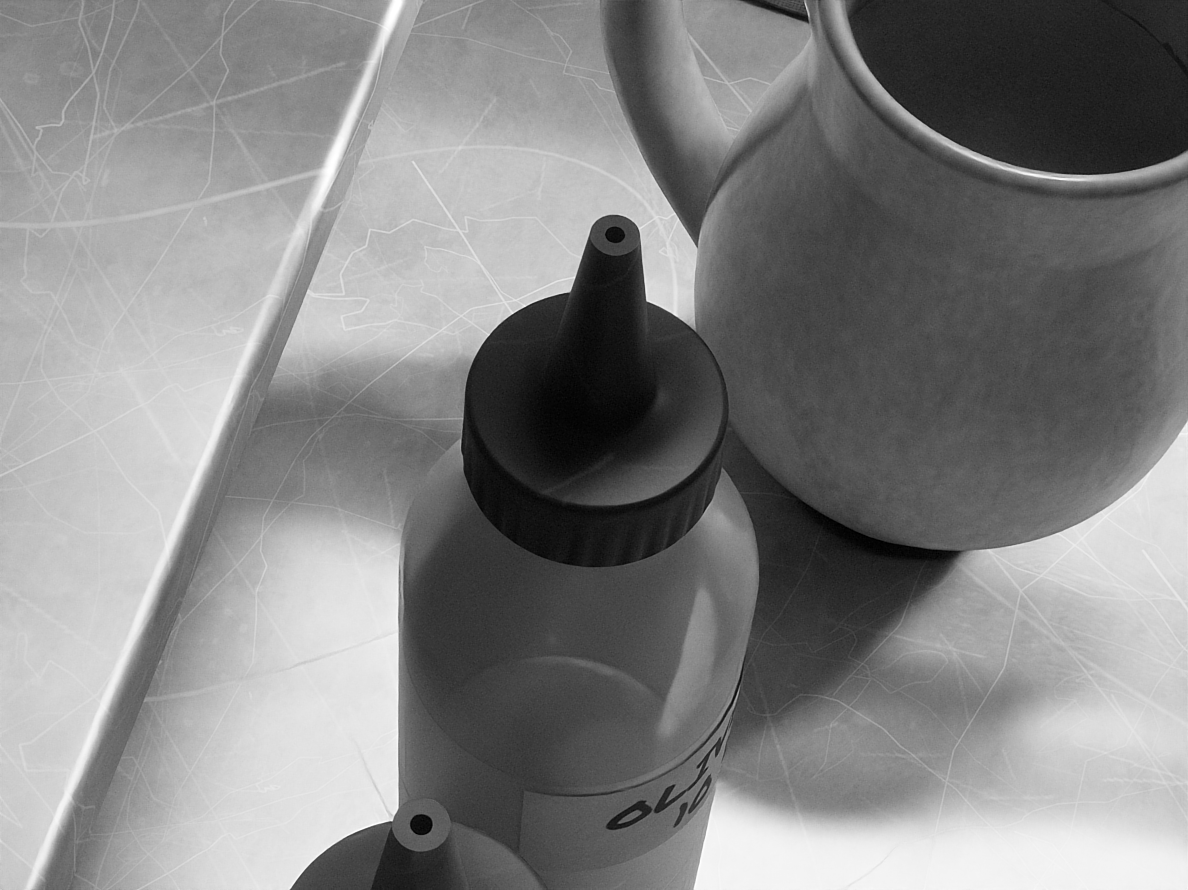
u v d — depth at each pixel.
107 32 0.463
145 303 0.434
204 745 0.572
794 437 0.554
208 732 0.574
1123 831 0.574
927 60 0.595
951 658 0.594
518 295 0.637
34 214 0.442
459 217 0.648
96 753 0.394
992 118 0.610
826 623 0.596
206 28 0.465
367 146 0.658
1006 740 0.584
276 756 0.572
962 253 0.507
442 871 0.339
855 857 0.568
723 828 0.569
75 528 0.412
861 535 0.609
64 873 0.390
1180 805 0.578
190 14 0.466
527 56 0.675
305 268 0.446
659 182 0.598
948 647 0.595
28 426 0.421
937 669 0.592
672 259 0.645
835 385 0.538
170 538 0.412
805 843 0.569
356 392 0.621
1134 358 0.530
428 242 0.644
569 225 0.649
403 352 0.627
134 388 0.426
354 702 0.580
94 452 0.419
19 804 0.388
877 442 0.541
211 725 0.575
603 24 0.572
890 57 0.590
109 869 0.557
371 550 0.599
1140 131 0.585
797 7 0.687
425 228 0.646
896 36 0.580
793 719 0.584
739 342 0.555
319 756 0.573
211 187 0.447
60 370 0.427
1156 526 0.614
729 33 0.683
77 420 0.422
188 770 0.569
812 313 0.534
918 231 0.508
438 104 0.666
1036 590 0.604
